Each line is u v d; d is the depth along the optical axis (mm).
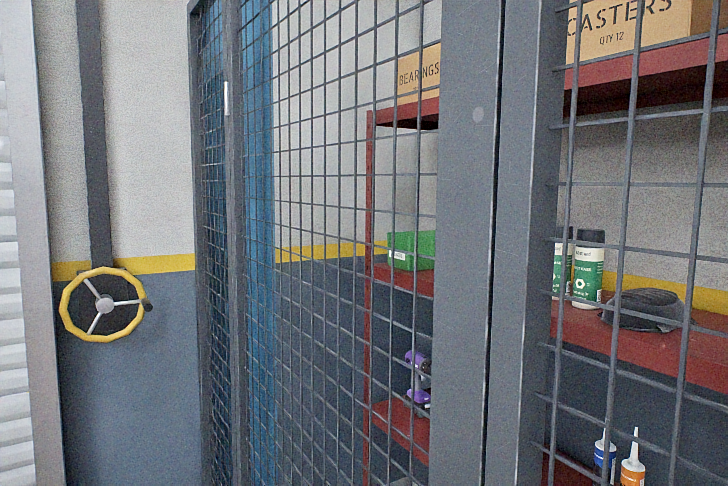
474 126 471
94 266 1474
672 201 1243
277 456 1924
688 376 870
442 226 520
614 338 376
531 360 443
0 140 1311
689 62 841
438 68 1491
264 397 1947
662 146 1257
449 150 504
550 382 1598
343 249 1985
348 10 1881
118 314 1520
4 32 1237
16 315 1363
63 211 1444
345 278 2006
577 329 1059
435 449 551
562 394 1561
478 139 467
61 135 1421
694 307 1212
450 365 521
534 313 438
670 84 1153
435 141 2035
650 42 959
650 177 1287
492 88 448
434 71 1509
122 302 1472
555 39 413
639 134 1306
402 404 1884
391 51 2008
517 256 434
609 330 1011
